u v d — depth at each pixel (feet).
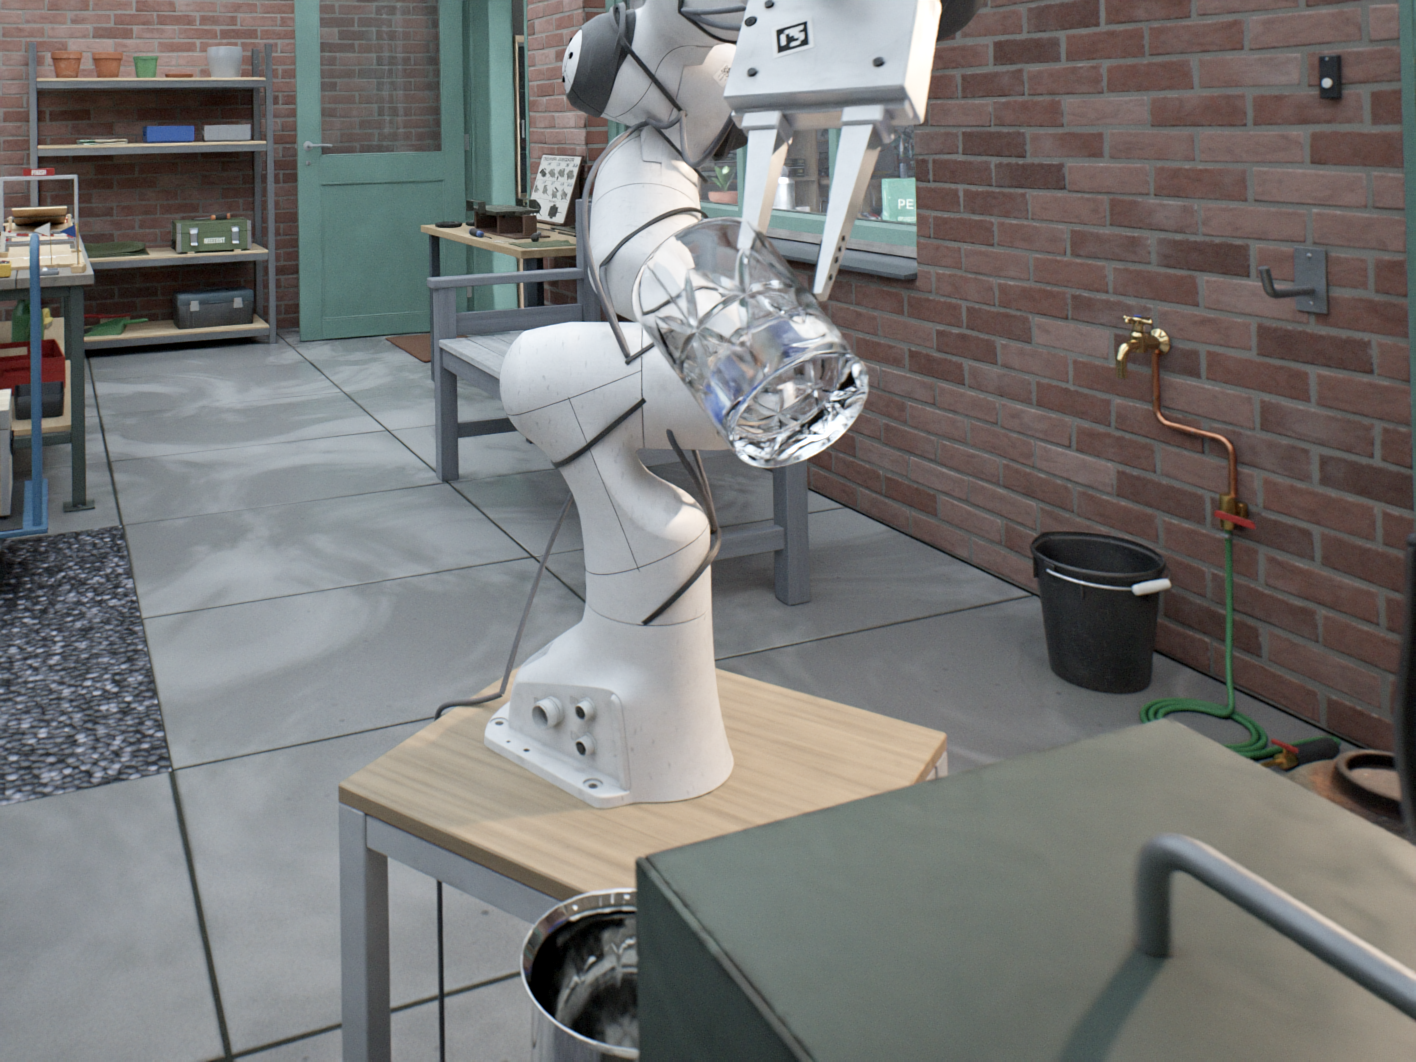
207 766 7.067
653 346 3.377
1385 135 6.900
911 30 2.150
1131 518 8.537
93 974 5.349
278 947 5.503
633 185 3.834
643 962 1.064
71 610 9.414
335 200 21.046
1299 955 0.938
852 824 1.122
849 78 2.154
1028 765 1.218
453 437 12.627
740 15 3.384
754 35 2.340
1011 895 1.016
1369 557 7.003
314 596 9.590
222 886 5.950
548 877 2.947
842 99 2.170
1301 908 0.839
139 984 5.282
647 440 3.374
